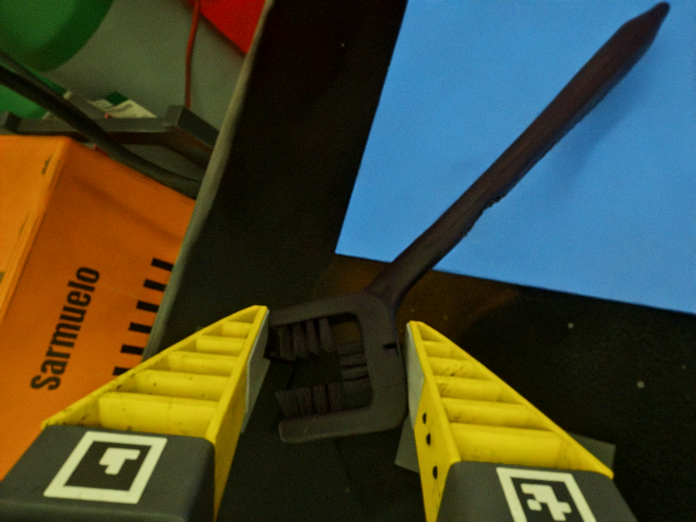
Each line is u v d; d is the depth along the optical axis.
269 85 0.415
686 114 0.246
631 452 0.223
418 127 0.323
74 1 0.573
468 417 0.148
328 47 0.392
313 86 0.389
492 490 0.115
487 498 0.112
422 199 0.307
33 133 0.789
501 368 0.260
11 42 0.599
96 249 0.616
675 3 0.264
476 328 0.273
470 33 0.323
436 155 0.310
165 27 0.658
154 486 0.105
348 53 0.380
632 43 0.227
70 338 0.605
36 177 0.572
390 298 0.196
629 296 0.236
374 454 0.282
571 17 0.291
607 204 0.252
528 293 0.264
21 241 0.552
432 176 0.308
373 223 0.320
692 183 0.236
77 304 0.606
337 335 0.315
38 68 0.633
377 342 0.187
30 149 0.600
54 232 0.573
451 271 0.284
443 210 0.297
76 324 0.610
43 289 0.572
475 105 0.307
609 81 0.223
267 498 0.308
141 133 0.628
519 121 0.289
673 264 0.231
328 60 0.388
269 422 0.317
